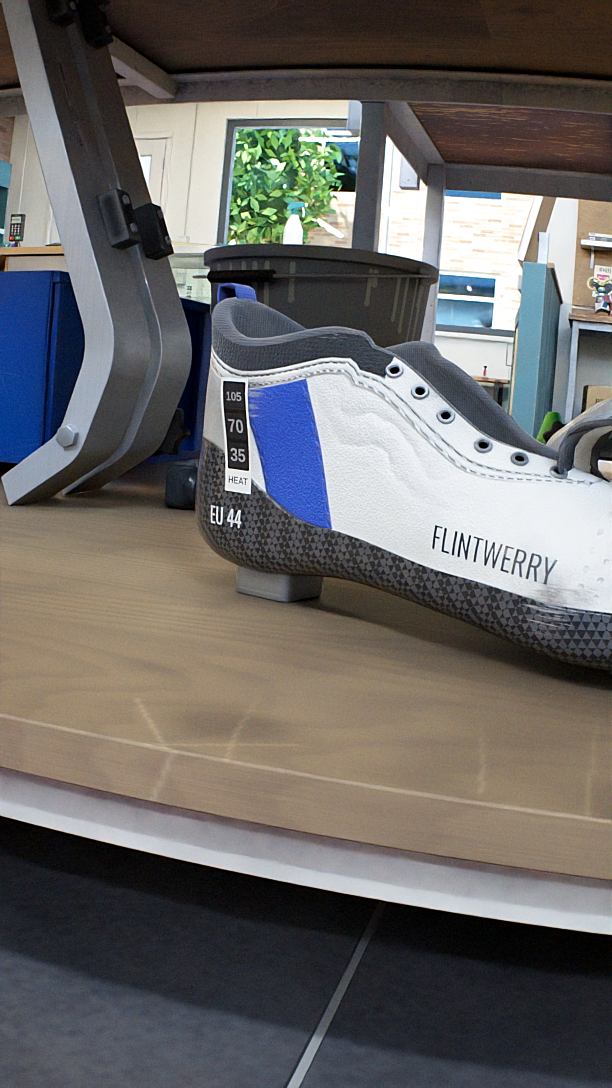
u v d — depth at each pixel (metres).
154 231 0.787
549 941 0.530
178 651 0.388
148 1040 0.417
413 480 0.410
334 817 0.274
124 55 1.229
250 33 1.193
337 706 0.336
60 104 0.705
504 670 0.397
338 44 1.219
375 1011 0.456
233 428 0.463
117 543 0.621
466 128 1.691
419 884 0.288
